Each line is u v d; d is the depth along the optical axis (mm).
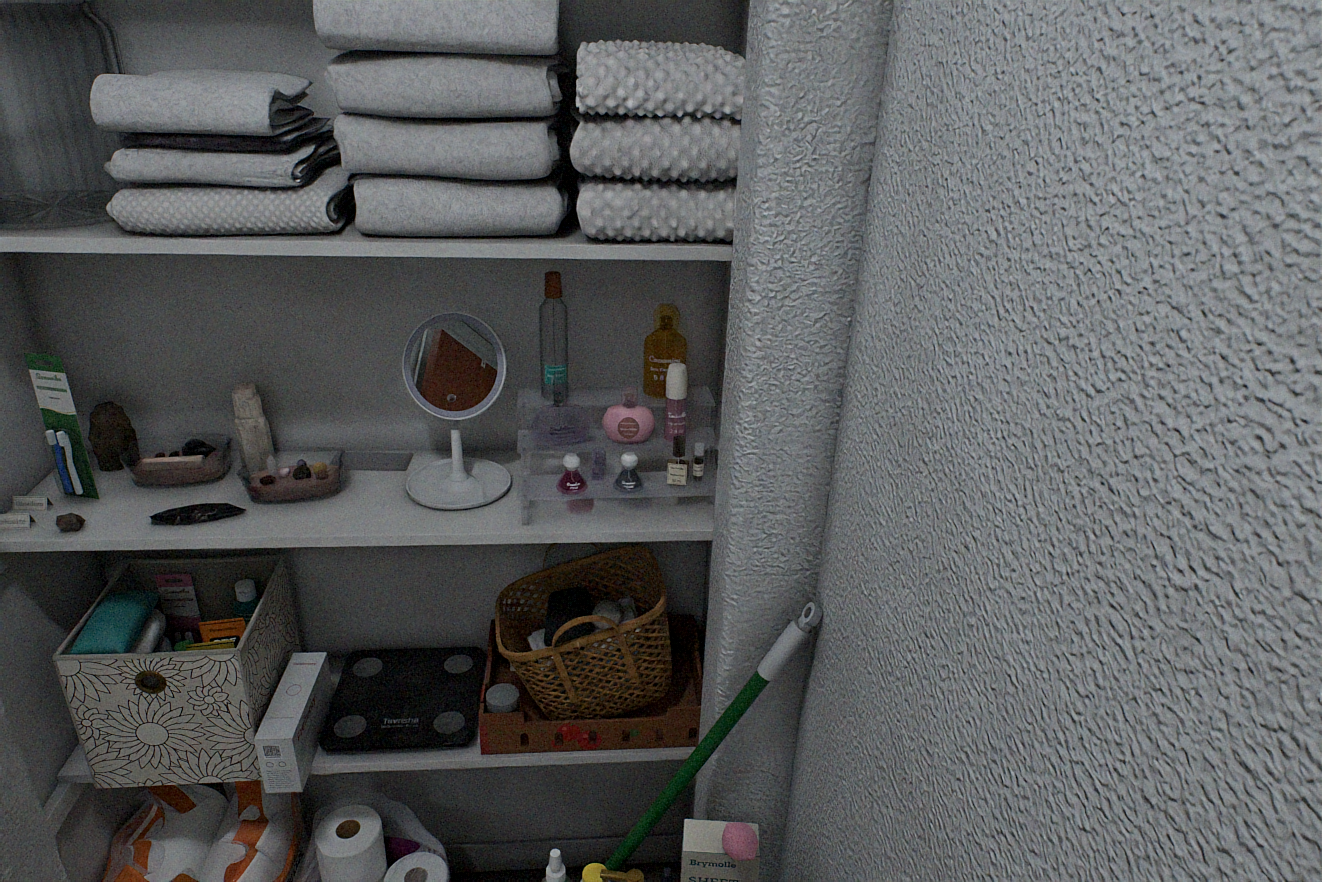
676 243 1211
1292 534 377
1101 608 516
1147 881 476
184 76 1195
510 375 1558
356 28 1039
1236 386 409
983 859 670
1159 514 464
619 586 1731
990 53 649
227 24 1288
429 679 1699
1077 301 538
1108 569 509
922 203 778
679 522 1413
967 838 697
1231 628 413
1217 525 422
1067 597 552
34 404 1446
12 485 1389
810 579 1127
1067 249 549
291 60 1316
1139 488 480
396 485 1487
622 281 1502
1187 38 440
